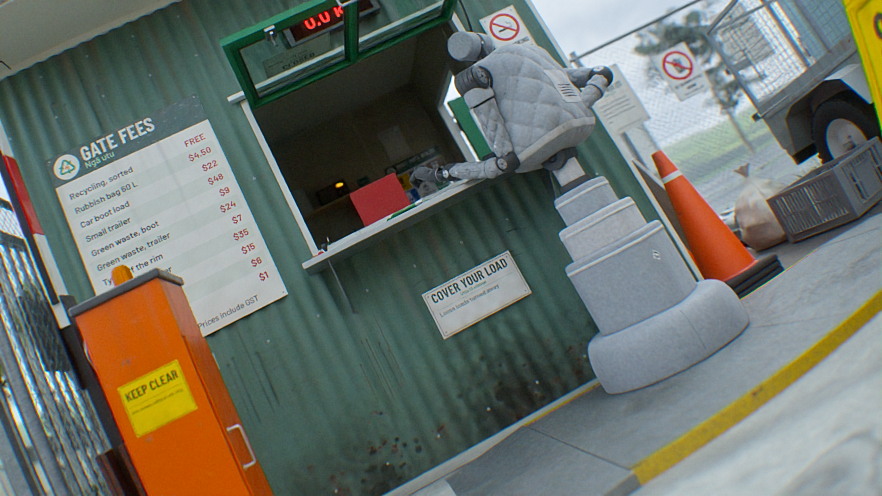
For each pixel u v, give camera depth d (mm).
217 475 2041
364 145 5858
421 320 2907
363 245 2868
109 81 3201
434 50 4928
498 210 3048
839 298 1921
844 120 3591
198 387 2111
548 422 2522
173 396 2102
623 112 6148
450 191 2786
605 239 2473
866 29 1591
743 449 1405
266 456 2764
